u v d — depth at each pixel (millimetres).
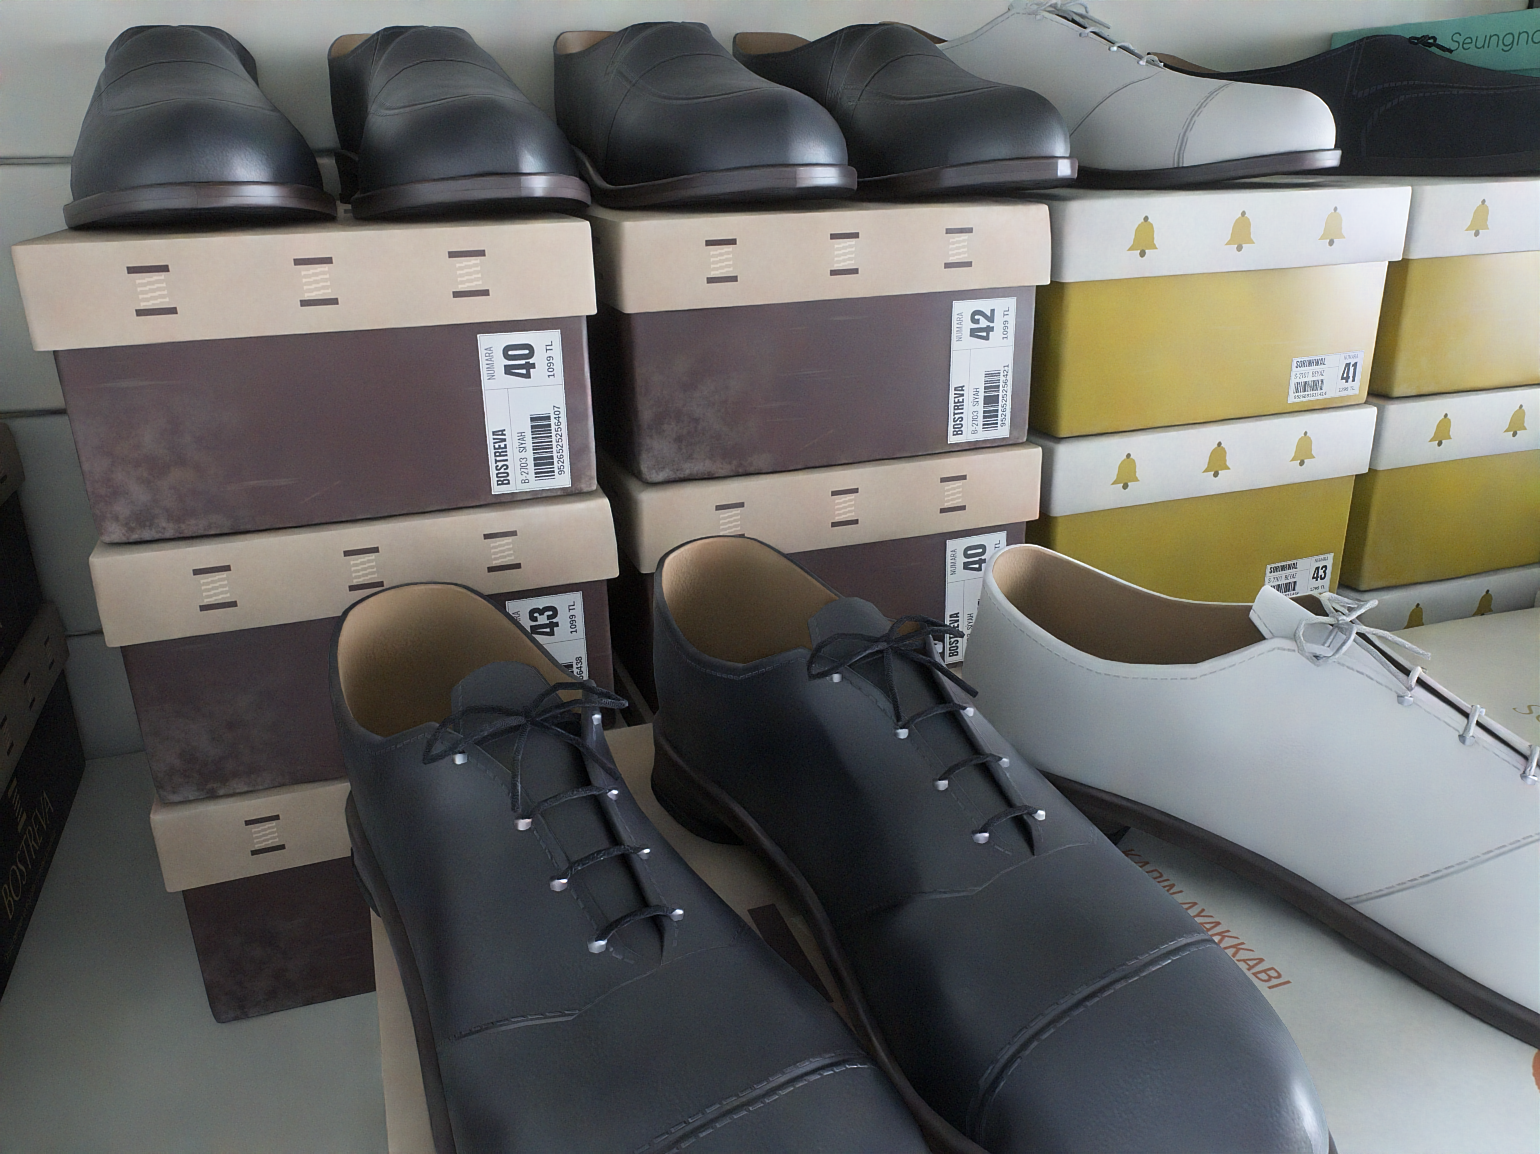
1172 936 295
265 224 474
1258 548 635
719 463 514
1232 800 399
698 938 284
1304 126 581
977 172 516
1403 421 637
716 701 390
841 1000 348
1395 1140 311
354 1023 521
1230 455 602
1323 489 637
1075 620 482
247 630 468
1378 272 603
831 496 532
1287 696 382
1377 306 610
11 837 585
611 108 555
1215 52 873
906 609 569
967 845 315
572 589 508
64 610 726
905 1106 264
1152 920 299
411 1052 331
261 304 431
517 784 298
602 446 571
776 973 284
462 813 305
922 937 305
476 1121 266
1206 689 390
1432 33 809
